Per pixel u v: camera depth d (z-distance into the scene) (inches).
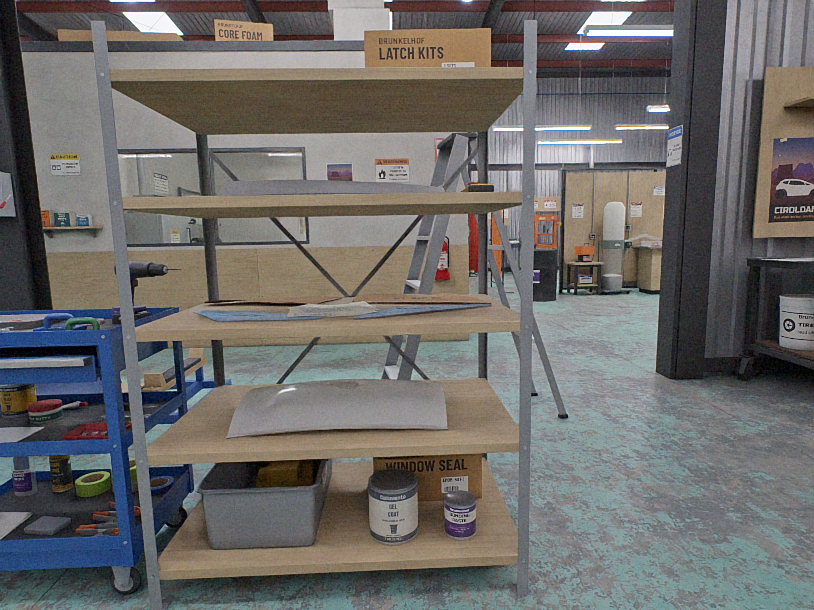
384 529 66.83
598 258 390.35
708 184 150.51
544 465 101.52
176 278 214.03
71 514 71.49
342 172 210.86
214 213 69.12
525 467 62.57
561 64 568.06
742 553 72.71
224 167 84.05
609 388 151.00
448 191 115.39
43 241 153.88
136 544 64.57
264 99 62.59
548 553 73.52
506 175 615.08
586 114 608.37
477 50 63.42
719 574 68.35
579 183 385.77
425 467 77.03
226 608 63.74
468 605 63.48
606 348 203.38
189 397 125.43
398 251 216.33
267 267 214.97
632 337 223.77
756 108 151.24
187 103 63.76
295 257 214.87
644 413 129.62
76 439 64.23
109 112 54.74
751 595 64.31
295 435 65.72
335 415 67.47
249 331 58.88
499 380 161.42
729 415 127.11
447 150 129.49
